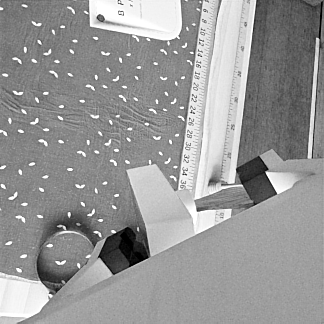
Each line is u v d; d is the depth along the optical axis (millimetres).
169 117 475
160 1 492
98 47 440
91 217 407
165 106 474
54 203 390
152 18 482
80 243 397
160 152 461
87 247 400
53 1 421
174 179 466
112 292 68
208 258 58
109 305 64
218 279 52
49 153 395
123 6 463
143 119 456
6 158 373
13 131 380
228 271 52
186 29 509
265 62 1849
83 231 401
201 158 490
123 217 425
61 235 389
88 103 424
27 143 385
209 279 53
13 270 362
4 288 356
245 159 1694
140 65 465
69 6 430
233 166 515
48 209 386
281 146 1819
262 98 1803
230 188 132
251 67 1796
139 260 123
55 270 381
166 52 487
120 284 68
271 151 106
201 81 502
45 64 406
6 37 390
